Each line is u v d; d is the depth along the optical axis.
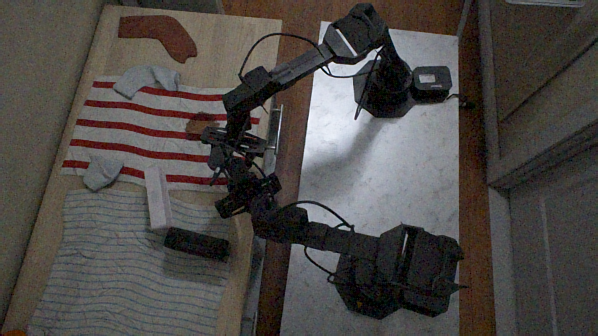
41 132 0.965
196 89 1.086
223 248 0.875
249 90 0.787
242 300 0.912
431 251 0.612
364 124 1.172
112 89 1.085
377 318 0.991
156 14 1.167
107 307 0.905
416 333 0.989
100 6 1.168
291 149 1.947
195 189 0.995
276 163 1.923
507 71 1.839
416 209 1.091
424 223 1.078
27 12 0.880
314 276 1.032
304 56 0.814
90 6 1.118
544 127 1.505
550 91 1.489
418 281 0.596
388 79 1.127
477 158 1.937
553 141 1.410
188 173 1.009
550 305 1.491
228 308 0.906
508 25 1.874
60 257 0.939
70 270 0.930
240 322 0.898
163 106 1.069
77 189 0.995
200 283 0.923
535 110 1.577
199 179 1.004
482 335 1.680
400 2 2.236
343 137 1.158
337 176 1.120
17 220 0.913
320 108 1.188
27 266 0.934
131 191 0.994
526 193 1.723
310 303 1.011
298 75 0.803
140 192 0.992
